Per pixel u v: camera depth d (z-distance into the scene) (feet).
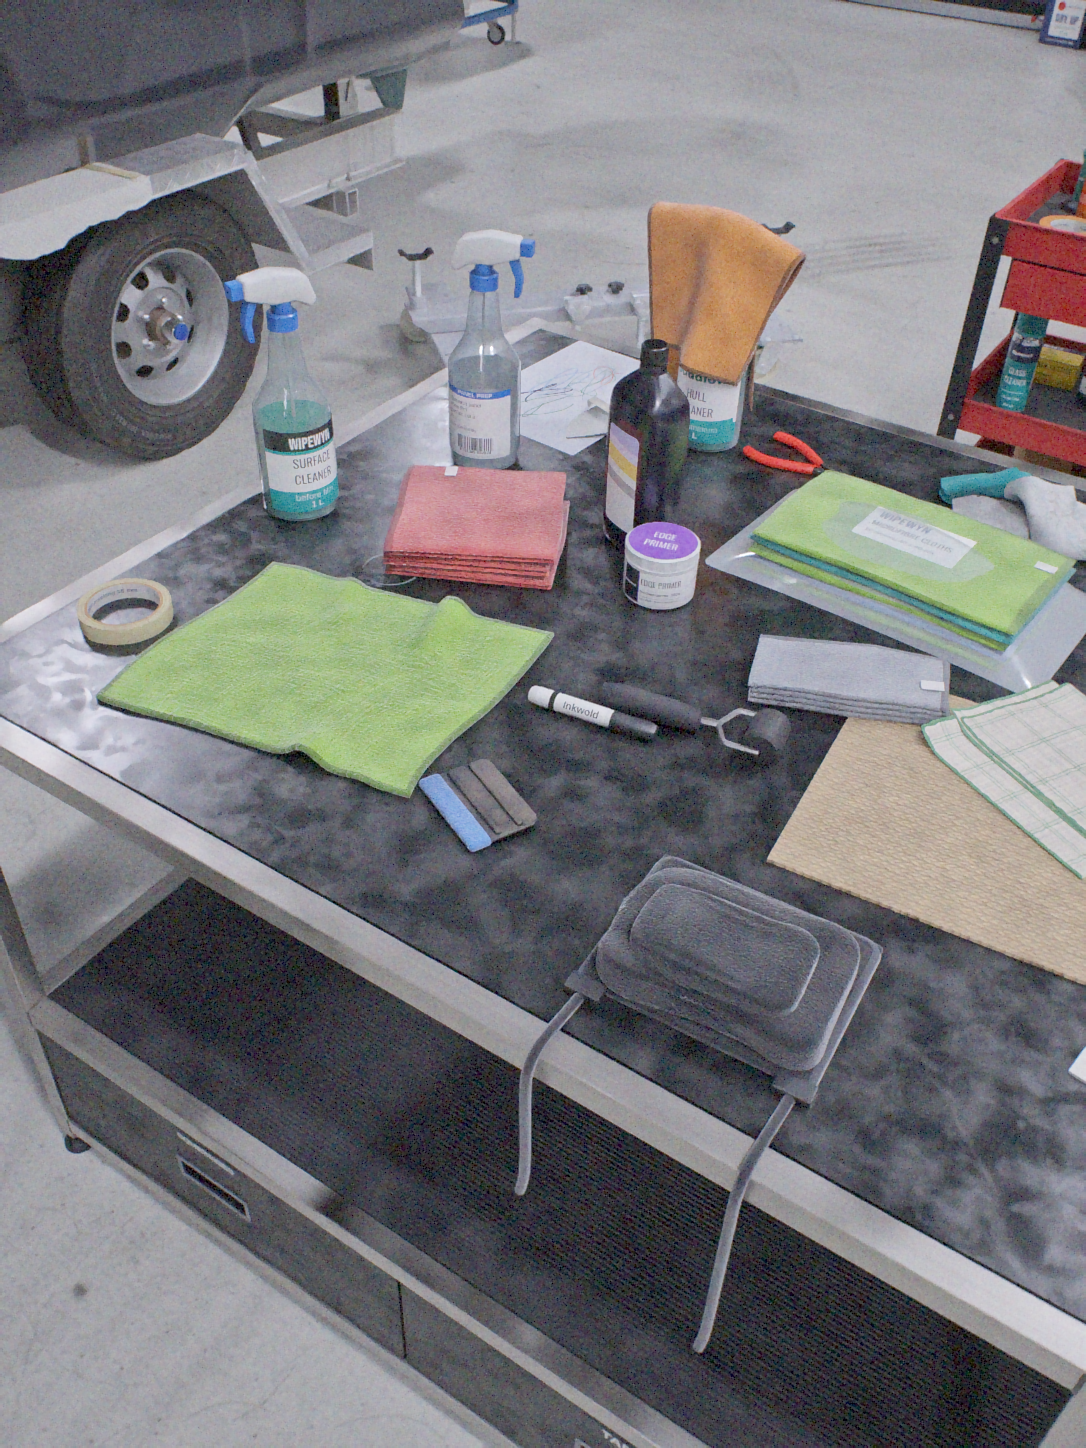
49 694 4.205
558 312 11.973
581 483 5.360
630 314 12.183
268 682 4.265
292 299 4.625
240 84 9.925
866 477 5.467
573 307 11.784
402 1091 4.991
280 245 10.972
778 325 12.158
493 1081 5.037
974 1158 2.998
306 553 4.893
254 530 5.008
